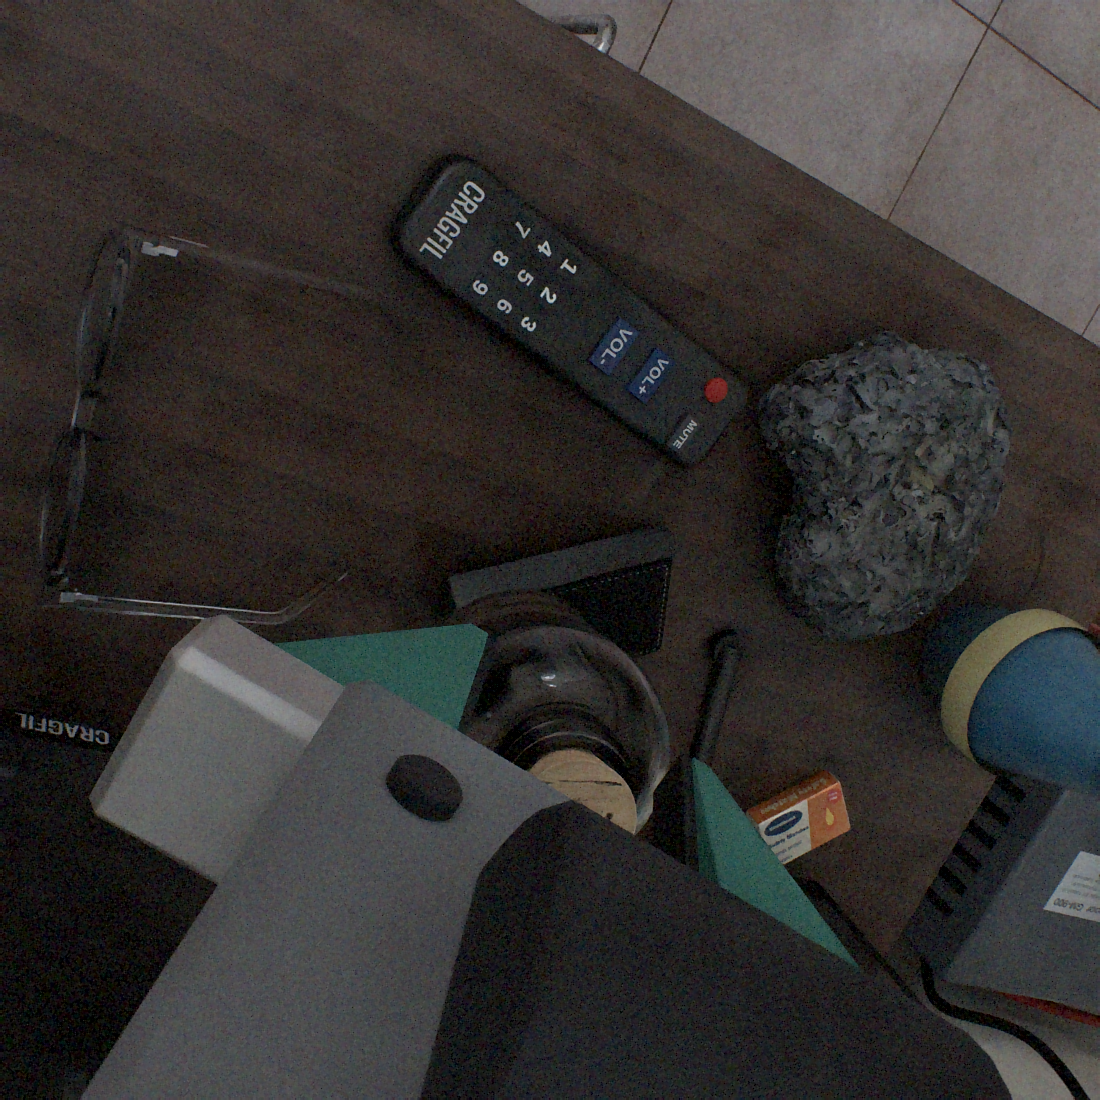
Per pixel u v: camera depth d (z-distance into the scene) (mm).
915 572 529
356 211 437
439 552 504
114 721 483
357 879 77
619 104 455
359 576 496
